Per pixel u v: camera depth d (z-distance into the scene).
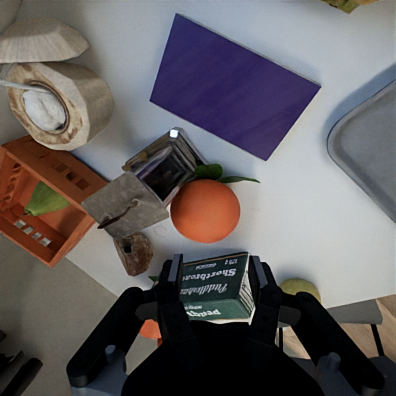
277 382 0.108
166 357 0.118
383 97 0.273
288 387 0.106
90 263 0.673
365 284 0.434
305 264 0.450
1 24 0.374
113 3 0.311
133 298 0.153
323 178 0.353
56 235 0.609
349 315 0.873
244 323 0.138
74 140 0.339
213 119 0.331
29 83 0.308
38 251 0.565
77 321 1.100
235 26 0.286
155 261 0.580
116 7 0.312
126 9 0.310
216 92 0.311
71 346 1.040
